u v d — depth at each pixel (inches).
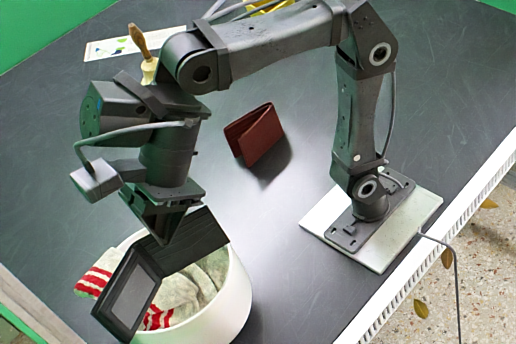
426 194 48.74
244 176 51.19
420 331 75.81
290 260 46.13
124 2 66.43
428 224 47.58
